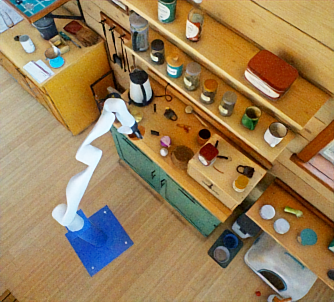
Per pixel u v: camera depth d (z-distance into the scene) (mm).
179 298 2363
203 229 2320
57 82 2264
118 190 2725
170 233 2572
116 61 2365
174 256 2494
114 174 2789
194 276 2433
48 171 2790
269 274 2400
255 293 2370
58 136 2945
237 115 1516
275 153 1431
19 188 2717
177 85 1588
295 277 2075
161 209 2658
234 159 1686
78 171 2795
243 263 2480
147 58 1661
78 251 2487
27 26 2372
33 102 3105
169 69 1557
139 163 2378
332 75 1112
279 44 1187
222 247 2503
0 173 2774
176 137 1952
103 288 2384
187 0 1388
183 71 1628
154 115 2019
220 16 1310
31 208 2643
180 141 1940
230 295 2379
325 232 1795
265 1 1101
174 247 2525
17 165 2810
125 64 2382
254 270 2318
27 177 2762
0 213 2620
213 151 1596
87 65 2392
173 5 1249
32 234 2550
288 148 1609
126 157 2584
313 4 982
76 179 1459
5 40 2307
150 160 2046
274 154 1428
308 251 1748
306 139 1459
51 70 2194
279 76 1110
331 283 1678
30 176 2767
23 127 2980
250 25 1226
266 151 1434
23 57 2240
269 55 1152
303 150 1501
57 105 2440
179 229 2588
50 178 2762
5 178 2755
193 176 1800
